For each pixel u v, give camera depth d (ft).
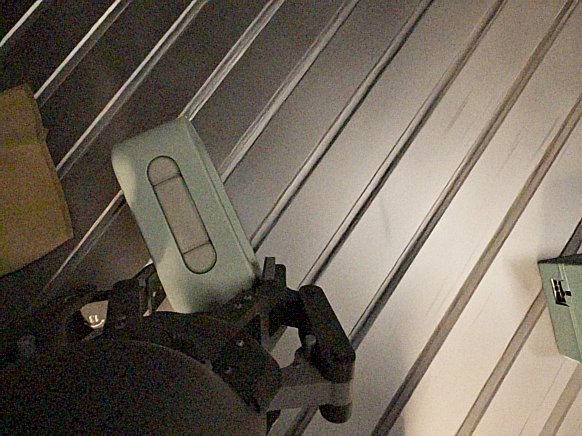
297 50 0.870
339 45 0.875
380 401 0.770
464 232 0.824
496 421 0.772
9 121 0.786
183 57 0.859
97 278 0.787
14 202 0.754
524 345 0.794
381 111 0.856
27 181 0.771
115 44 0.858
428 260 0.813
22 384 0.205
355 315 0.792
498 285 0.810
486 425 0.770
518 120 0.863
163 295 0.614
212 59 0.861
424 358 0.812
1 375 0.350
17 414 0.179
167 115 0.839
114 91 0.843
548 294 0.795
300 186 0.867
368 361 0.780
